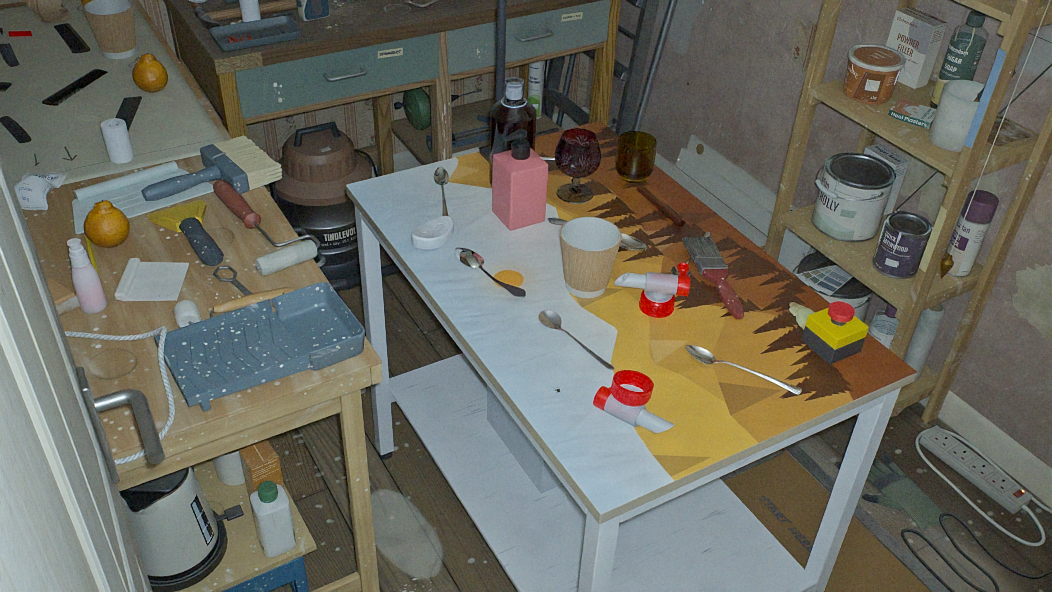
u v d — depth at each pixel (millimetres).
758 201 2890
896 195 2418
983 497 2343
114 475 1140
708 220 1855
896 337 2198
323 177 2734
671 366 1525
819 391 1494
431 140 3006
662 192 1928
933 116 2080
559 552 1891
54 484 501
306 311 1543
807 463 2401
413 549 2158
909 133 2052
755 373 1507
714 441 1403
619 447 1386
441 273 1692
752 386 1497
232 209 1737
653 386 1395
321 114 3090
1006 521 2289
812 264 2527
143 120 2009
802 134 2293
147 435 1054
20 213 940
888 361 1555
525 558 1877
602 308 1632
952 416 2509
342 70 2455
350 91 2500
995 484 2335
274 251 1672
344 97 2507
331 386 1442
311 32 2385
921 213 2408
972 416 2453
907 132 2055
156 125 1996
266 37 2301
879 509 2301
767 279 1714
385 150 3203
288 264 1622
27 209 1741
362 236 1942
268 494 1693
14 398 441
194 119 2022
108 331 1494
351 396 1531
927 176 2359
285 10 2483
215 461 1864
